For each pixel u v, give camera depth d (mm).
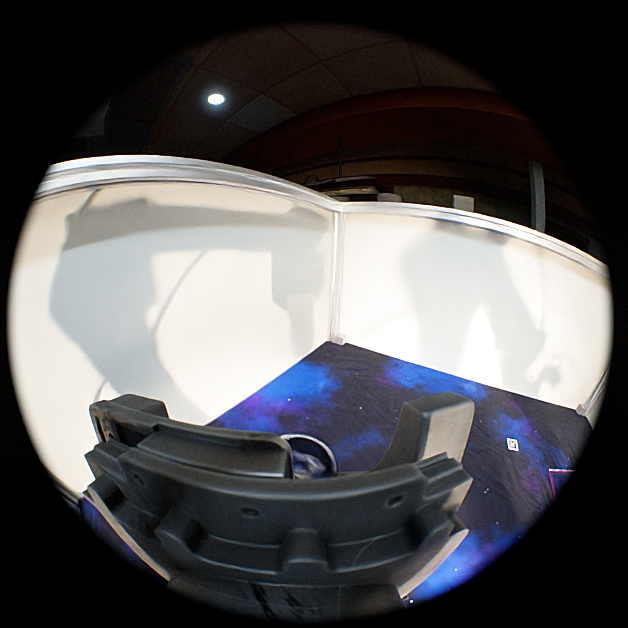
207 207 295
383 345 754
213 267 352
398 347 716
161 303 276
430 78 390
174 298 297
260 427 425
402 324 680
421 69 338
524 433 265
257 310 489
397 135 1127
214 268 355
